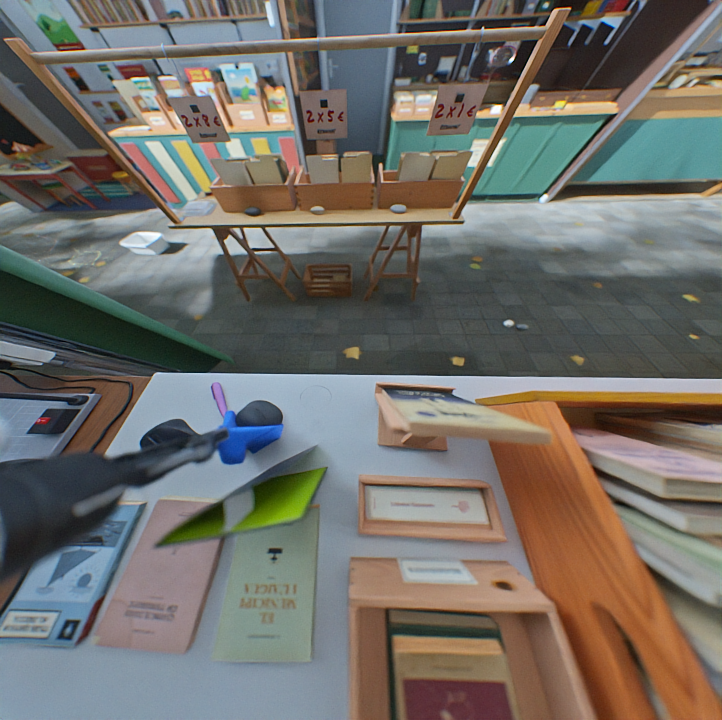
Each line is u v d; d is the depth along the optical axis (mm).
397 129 1875
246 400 383
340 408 369
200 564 252
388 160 2159
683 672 137
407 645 199
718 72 1699
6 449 364
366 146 3535
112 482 119
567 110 1737
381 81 2849
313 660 219
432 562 251
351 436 342
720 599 136
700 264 1721
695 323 1382
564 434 221
